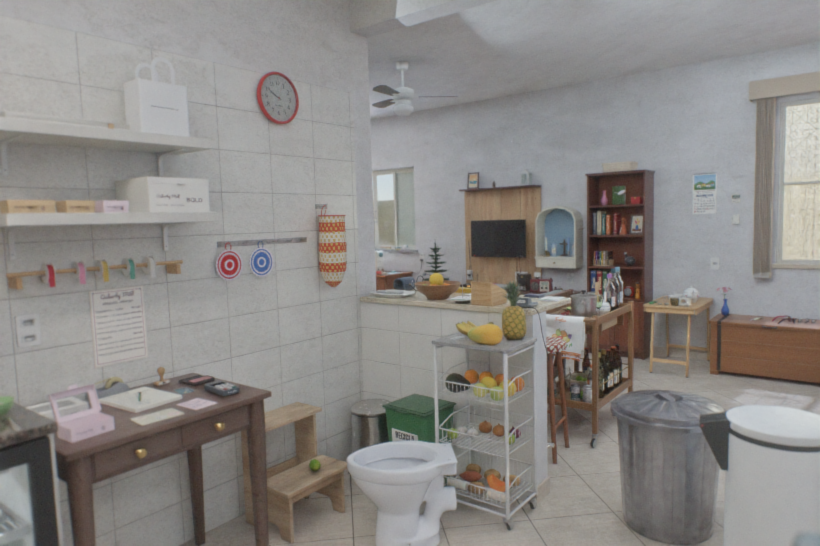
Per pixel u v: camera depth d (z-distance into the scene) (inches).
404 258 310.61
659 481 99.16
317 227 128.00
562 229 254.52
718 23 172.34
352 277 137.29
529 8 155.44
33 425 64.11
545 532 105.00
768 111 201.14
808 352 186.00
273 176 118.06
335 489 114.50
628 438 102.77
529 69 219.60
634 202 227.55
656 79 226.15
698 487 98.16
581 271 251.44
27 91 83.09
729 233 215.46
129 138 84.19
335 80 130.98
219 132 107.91
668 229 228.32
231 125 109.89
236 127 110.78
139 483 97.94
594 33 178.41
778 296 207.74
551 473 129.04
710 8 159.45
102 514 93.27
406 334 131.78
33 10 83.42
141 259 97.00
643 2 153.46
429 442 117.23
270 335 118.73
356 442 129.33
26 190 83.39
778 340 190.76
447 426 121.50
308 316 126.74
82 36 88.65
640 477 101.46
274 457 120.55
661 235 230.11
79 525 70.08
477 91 254.95
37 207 76.38
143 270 95.77
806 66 196.89
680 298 203.26
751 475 79.66
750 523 80.25
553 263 248.50
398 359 133.89
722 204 216.02
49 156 85.59
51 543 65.03
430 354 128.10
